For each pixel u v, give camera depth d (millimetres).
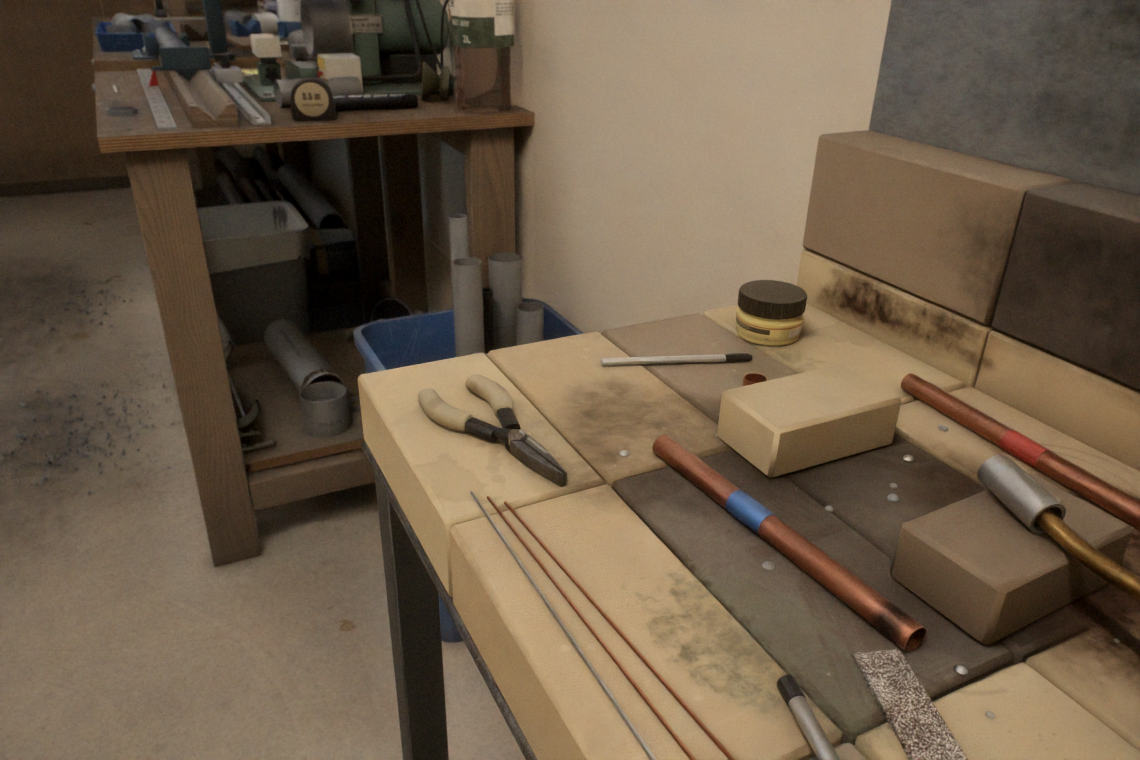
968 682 427
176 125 1381
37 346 2610
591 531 523
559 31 1432
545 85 1518
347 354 2141
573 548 508
